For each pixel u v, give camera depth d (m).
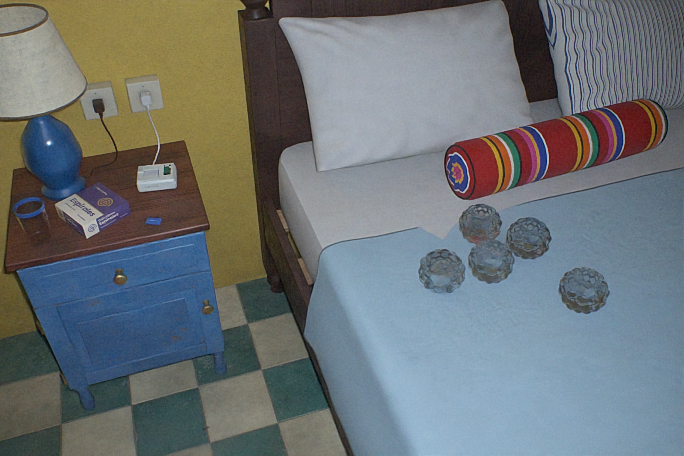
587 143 1.603
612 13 1.751
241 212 2.067
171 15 1.597
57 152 1.508
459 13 1.661
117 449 1.761
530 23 1.860
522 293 1.347
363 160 1.604
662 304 1.325
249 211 2.075
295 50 1.596
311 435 1.798
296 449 1.765
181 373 1.959
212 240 2.100
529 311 1.308
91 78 1.629
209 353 1.836
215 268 2.183
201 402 1.882
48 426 1.815
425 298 1.334
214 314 1.742
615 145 1.636
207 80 1.739
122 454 1.750
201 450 1.760
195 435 1.796
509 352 1.226
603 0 1.760
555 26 1.773
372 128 1.586
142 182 1.608
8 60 1.306
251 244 2.168
